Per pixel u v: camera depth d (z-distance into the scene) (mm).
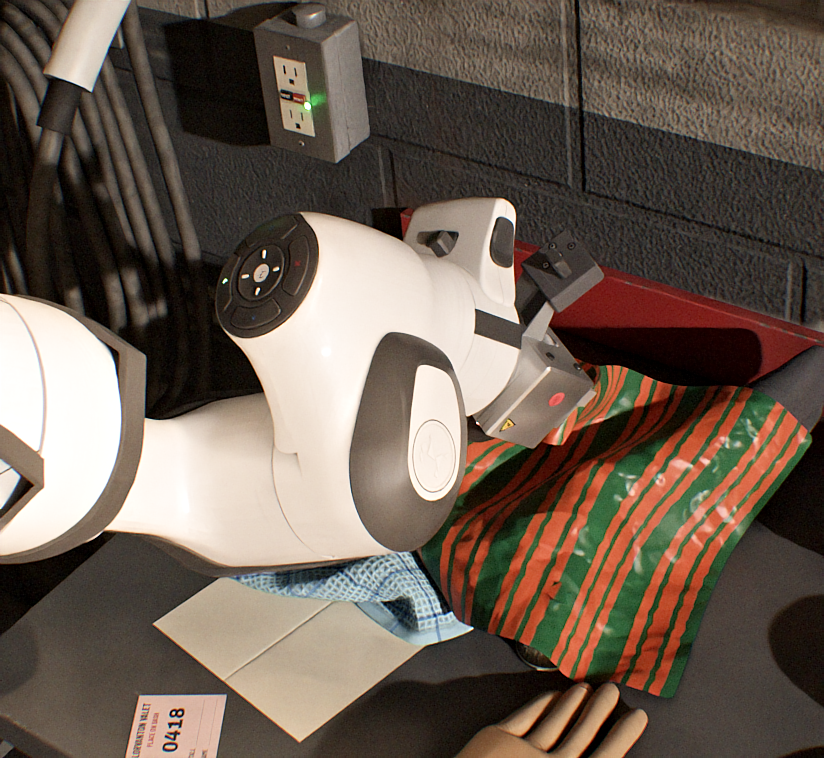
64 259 1546
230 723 1105
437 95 1392
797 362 1231
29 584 2438
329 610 1186
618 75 1266
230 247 1681
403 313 846
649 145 1287
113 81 1545
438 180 1449
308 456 816
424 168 1451
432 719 1094
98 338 668
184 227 1612
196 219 1689
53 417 625
